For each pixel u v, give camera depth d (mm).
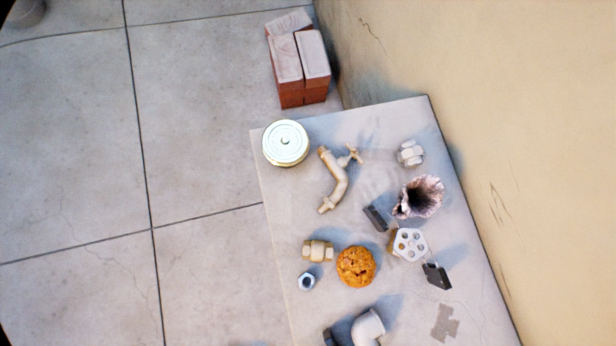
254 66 1201
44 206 981
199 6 1244
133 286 949
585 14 262
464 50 421
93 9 1184
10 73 1081
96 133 1060
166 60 1164
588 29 263
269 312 973
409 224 471
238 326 953
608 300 300
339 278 438
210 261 993
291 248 442
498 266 456
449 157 511
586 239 309
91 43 1146
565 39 284
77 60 1123
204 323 944
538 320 402
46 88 1082
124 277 953
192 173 1062
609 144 268
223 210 1043
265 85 1184
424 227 473
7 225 954
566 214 324
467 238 476
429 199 411
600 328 315
